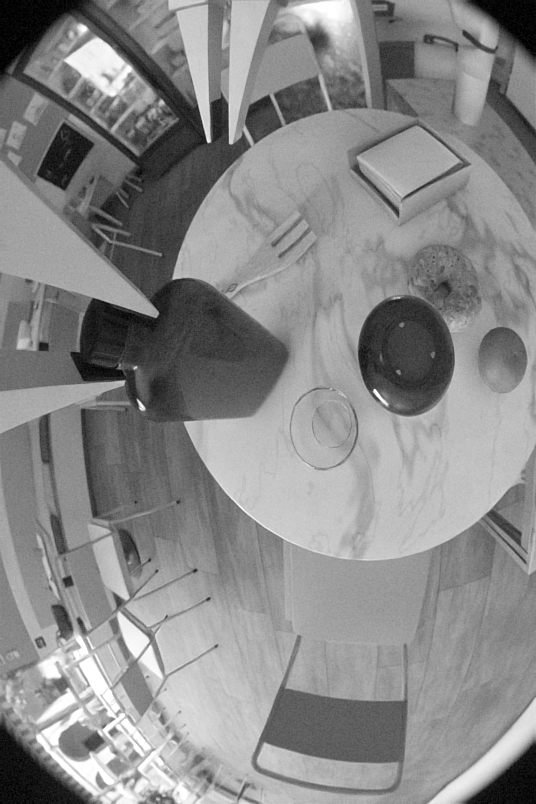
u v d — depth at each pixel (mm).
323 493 252
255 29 50
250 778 1034
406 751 545
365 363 171
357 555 233
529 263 149
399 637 417
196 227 345
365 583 470
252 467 287
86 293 63
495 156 235
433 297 191
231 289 296
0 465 1068
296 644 506
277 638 1025
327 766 757
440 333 147
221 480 304
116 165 1647
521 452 161
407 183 185
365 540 231
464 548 710
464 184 174
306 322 266
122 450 1550
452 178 162
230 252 313
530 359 157
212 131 121
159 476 1368
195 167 1418
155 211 1568
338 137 252
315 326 262
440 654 666
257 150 307
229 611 1148
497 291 175
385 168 194
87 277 60
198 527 1236
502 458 172
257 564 1086
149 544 1423
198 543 1236
